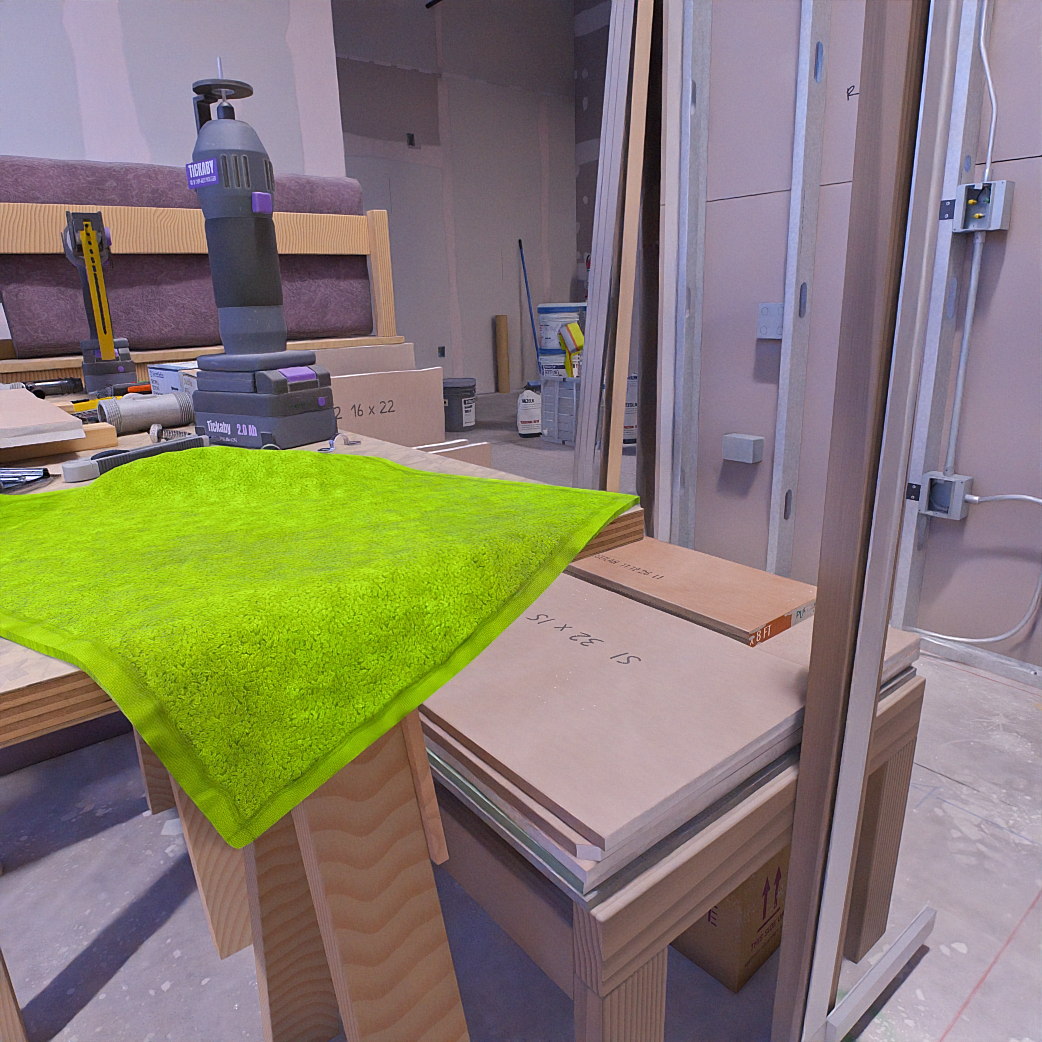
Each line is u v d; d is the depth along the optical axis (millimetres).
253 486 458
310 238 1694
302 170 3146
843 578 684
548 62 7337
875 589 687
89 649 253
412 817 581
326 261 1761
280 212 1640
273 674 279
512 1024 973
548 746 720
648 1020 687
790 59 1991
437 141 6762
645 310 2993
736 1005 988
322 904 548
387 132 6442
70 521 414
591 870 607
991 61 1630
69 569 335
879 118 573
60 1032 971
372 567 322
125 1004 1011
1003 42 1604
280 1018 862
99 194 1443
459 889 1206
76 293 1453
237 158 582
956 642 1973
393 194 6603
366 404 1476
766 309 2147
